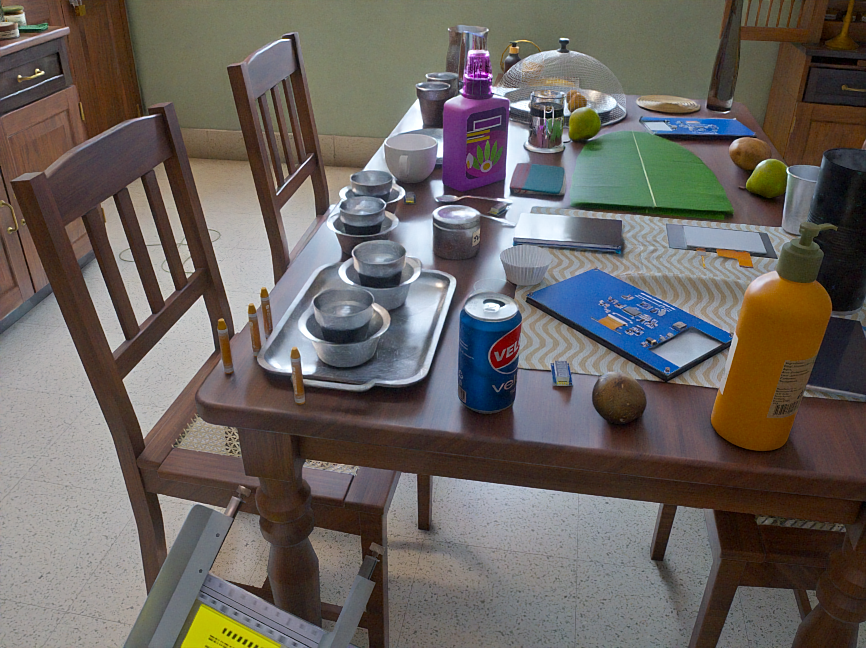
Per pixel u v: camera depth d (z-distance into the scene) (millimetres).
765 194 1344
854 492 729
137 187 3513
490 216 1256
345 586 1547
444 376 871
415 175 1386
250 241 2994
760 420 737
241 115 1597
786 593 1527
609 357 905
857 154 976
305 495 959
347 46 3458
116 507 1732
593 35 3245
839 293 977
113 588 1532
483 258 1137
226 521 993
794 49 2899
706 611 1100
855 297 980
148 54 3643
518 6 3240
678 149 1570
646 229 1233
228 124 3759
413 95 3522
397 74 3485
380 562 1167
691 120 1759
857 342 911
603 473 847
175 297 1314
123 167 1165
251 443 890
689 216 1283
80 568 1575
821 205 952
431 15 3323
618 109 1874
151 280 1248
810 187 1161
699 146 1623
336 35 3441
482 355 765
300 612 1046
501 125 1365
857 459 747
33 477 1814
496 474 876
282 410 814
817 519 827
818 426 793
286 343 923
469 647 1424
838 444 767
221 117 3746
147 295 1246
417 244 1179
